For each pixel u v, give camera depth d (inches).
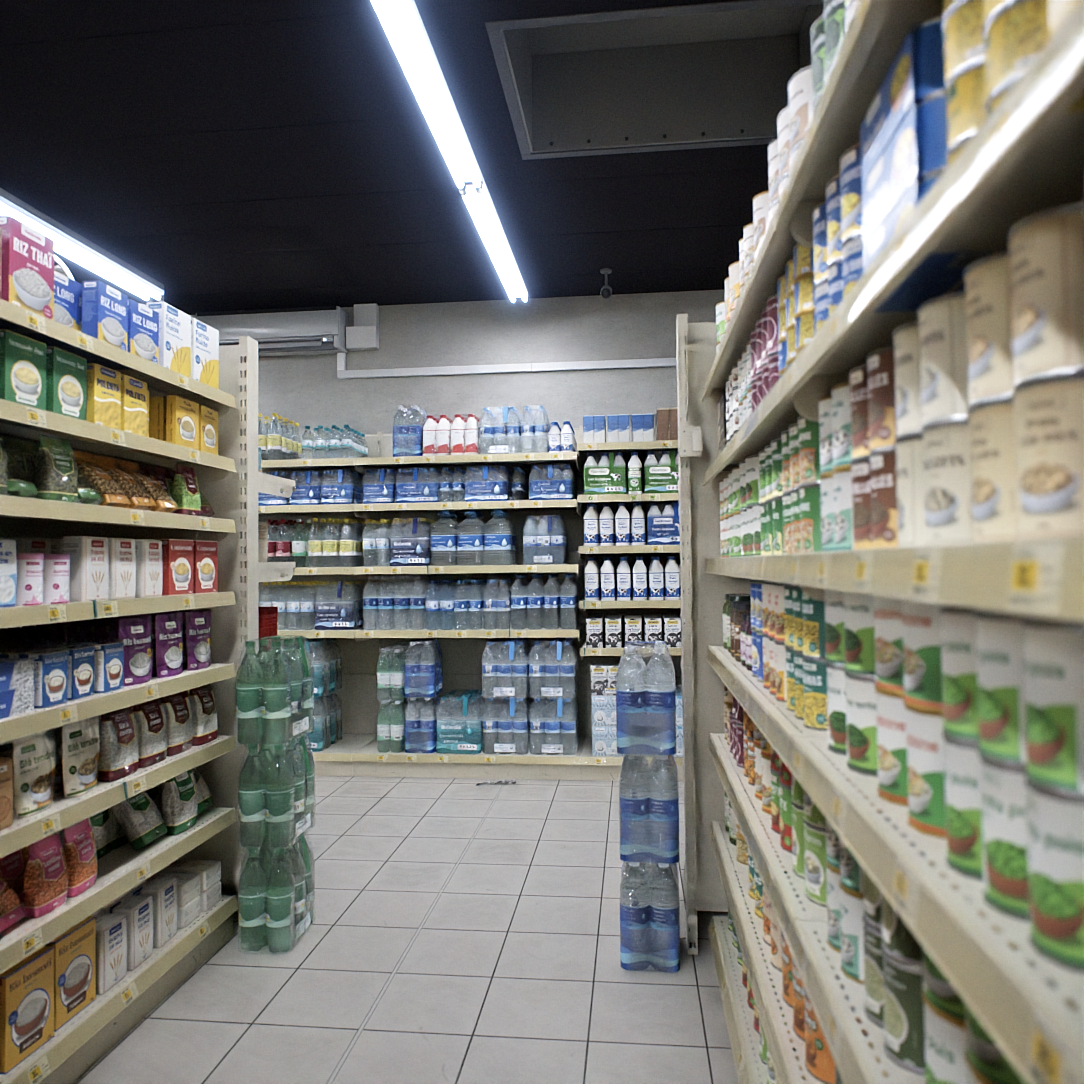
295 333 207.35
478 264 184.38
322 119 123.62
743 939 69.37
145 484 94.09
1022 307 21.71
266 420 215.28
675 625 183.05
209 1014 87.33
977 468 24.68
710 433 103.73
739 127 130.83
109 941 82.78
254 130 126.50
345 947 102.50
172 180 142.45
